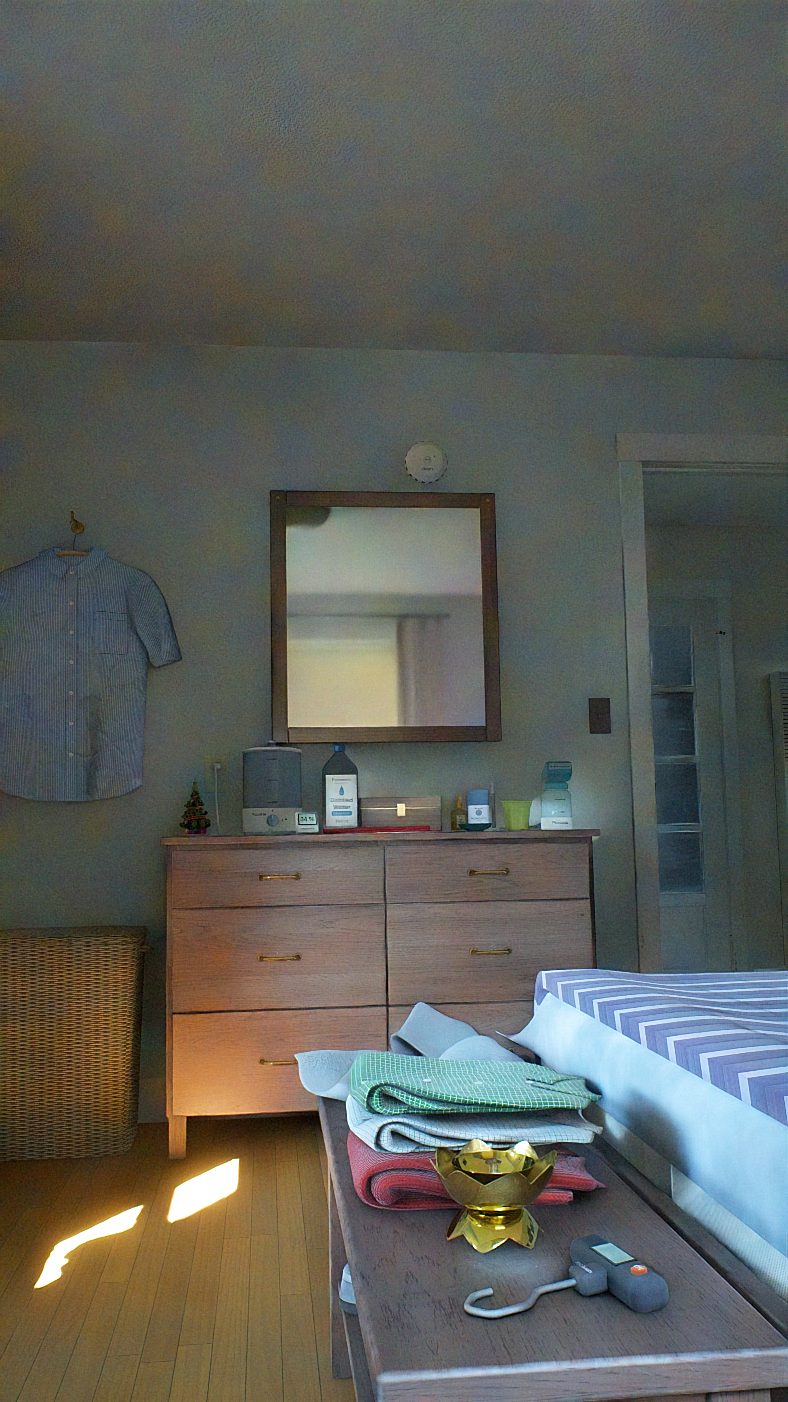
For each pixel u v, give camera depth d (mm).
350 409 3817
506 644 3790
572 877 3270
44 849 3571
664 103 2569
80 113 2566
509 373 3887
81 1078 3156
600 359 3926
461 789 3725
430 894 3224
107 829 3597
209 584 3709
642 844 3750
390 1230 1172
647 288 3448
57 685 3530
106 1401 1779
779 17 2302
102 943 3184
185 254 3196
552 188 2901
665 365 3948
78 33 2311
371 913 3201
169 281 3350
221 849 3196
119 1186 2875
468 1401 864
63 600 3558
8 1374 1875
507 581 3812
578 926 3257
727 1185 1213
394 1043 1864
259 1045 3134
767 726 6090
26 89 2480
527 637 3799
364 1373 1525
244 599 3715
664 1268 1057
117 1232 2540
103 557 3594
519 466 3857
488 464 3847
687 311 3607
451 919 3222
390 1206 1227
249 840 3172
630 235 3138
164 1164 3060
